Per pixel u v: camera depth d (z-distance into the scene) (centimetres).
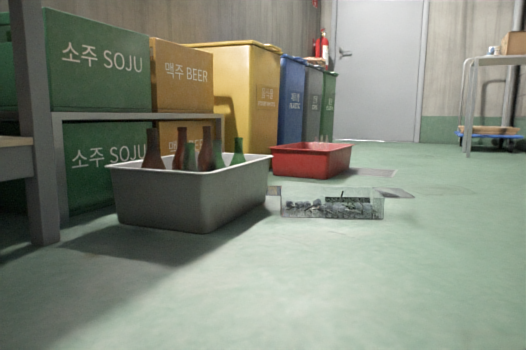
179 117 150.7
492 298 65.0
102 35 117.7
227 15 256.7
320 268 76.8
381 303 62.8
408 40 420.3
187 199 96.2
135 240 92.3
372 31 432.7
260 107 195.0
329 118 325.2
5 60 108.5
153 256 82.2
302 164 183.4
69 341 51.4
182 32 213.6
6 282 68.9
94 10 158.7
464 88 406.8
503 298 65.0
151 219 101.5
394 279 72.1
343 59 449.1
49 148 86.8
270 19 321.2
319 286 68.8
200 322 56.5
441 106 417.5
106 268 75.6
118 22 170.9
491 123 402.2
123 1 172.7
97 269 75.1
